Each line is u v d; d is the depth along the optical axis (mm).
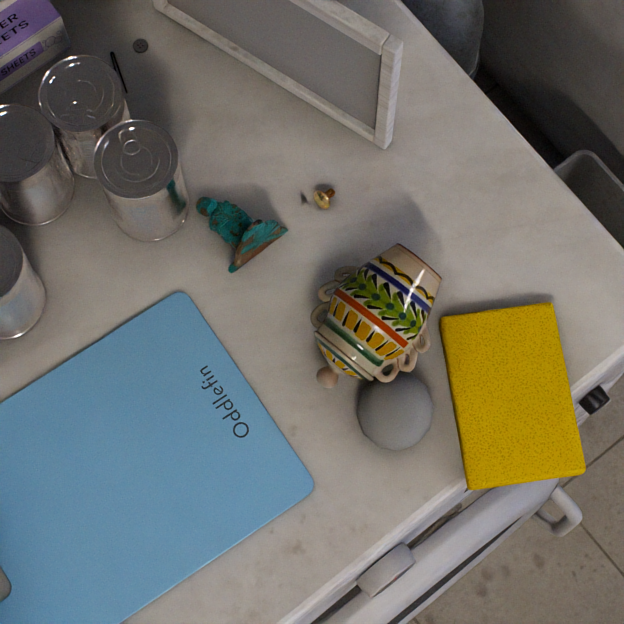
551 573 2209
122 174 1236
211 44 1395
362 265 1258
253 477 1261
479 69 2472
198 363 1292
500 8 2264
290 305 1313
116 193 1230
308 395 1287
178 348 1297
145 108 1374
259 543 1247
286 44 1305
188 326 1303
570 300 1315
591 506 2241
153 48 1393
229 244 1331
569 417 1262
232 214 1322
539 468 1249
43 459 1265
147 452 1267
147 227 1297
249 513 1251
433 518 1348
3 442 1270
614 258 1327
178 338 1299
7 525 1248
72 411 1279
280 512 1251
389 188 1349
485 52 2423
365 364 1236
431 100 1376
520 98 2420
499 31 2322
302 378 1292
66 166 1309
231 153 1359
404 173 1353
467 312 1311
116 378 1288
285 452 1268
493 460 1251
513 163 1356
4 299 1210
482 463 1250
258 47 1351
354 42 1215
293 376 1293
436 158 1358
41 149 1243
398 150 1360
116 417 1277
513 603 2195
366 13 1405
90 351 1296
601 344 1302
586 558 2216
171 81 1382
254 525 1248
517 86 2399
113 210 1288
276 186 1349
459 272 1323
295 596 1233
